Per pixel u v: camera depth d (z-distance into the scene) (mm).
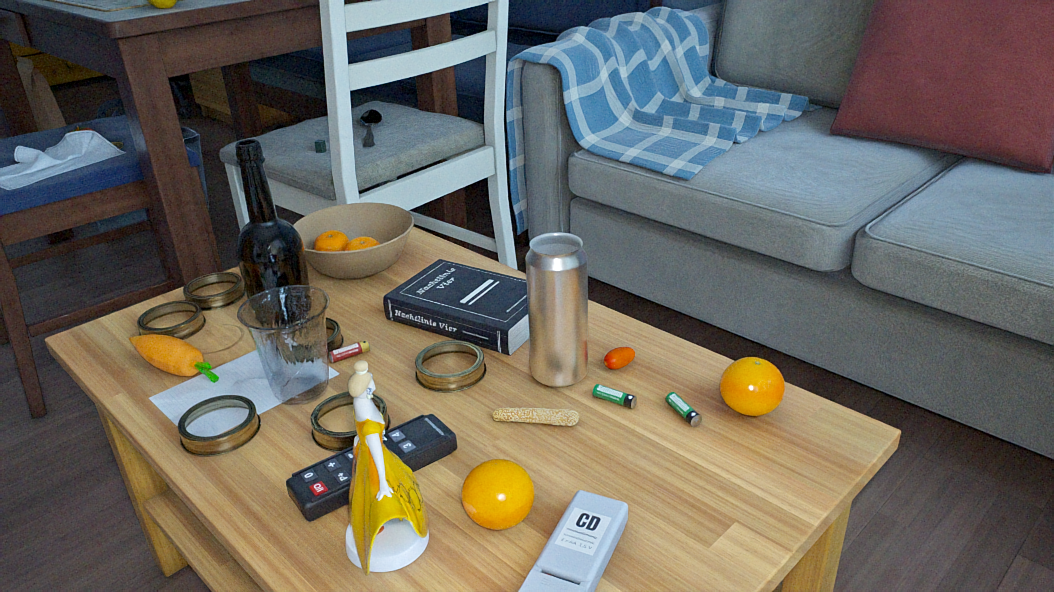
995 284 1127
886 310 1300
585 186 1637
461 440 825
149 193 1532
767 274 1441
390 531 696
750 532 696
